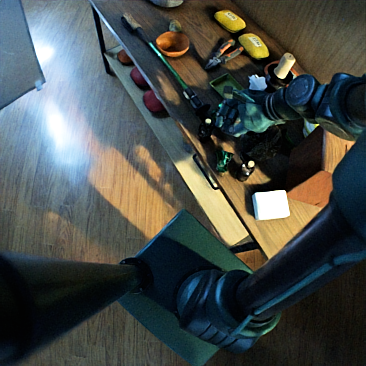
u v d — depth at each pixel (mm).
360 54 678
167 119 1424
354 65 728
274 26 959
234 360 1246
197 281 524
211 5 1046
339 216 192
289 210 770
